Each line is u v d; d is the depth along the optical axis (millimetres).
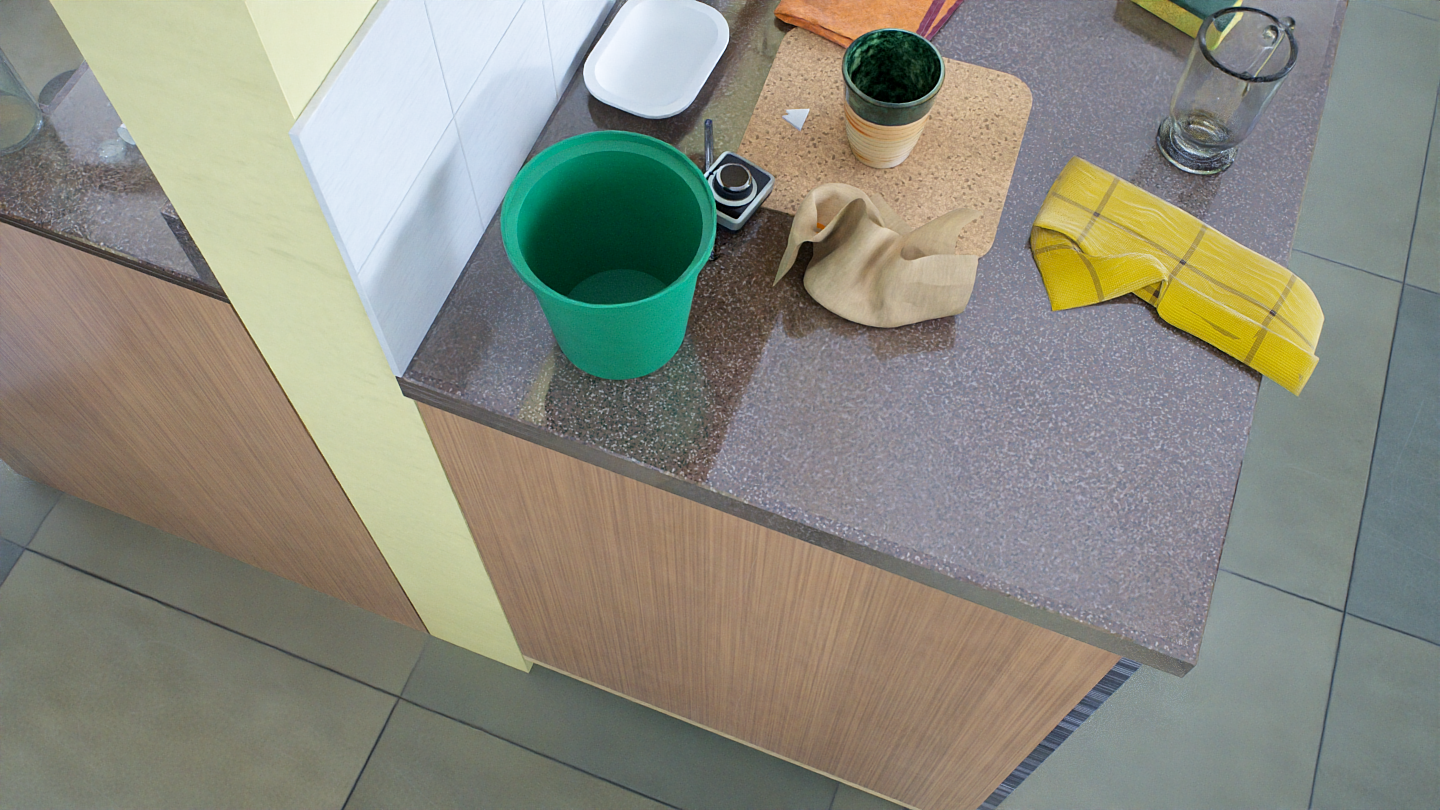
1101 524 1012
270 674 1838
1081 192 1148
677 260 1056
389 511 1423
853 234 1043
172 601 1883
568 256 1062
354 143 857
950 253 1038
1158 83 1210
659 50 1212
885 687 1311
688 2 1214
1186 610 982
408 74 896
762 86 1199
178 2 733
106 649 1849
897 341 1081
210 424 1392
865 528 1006
